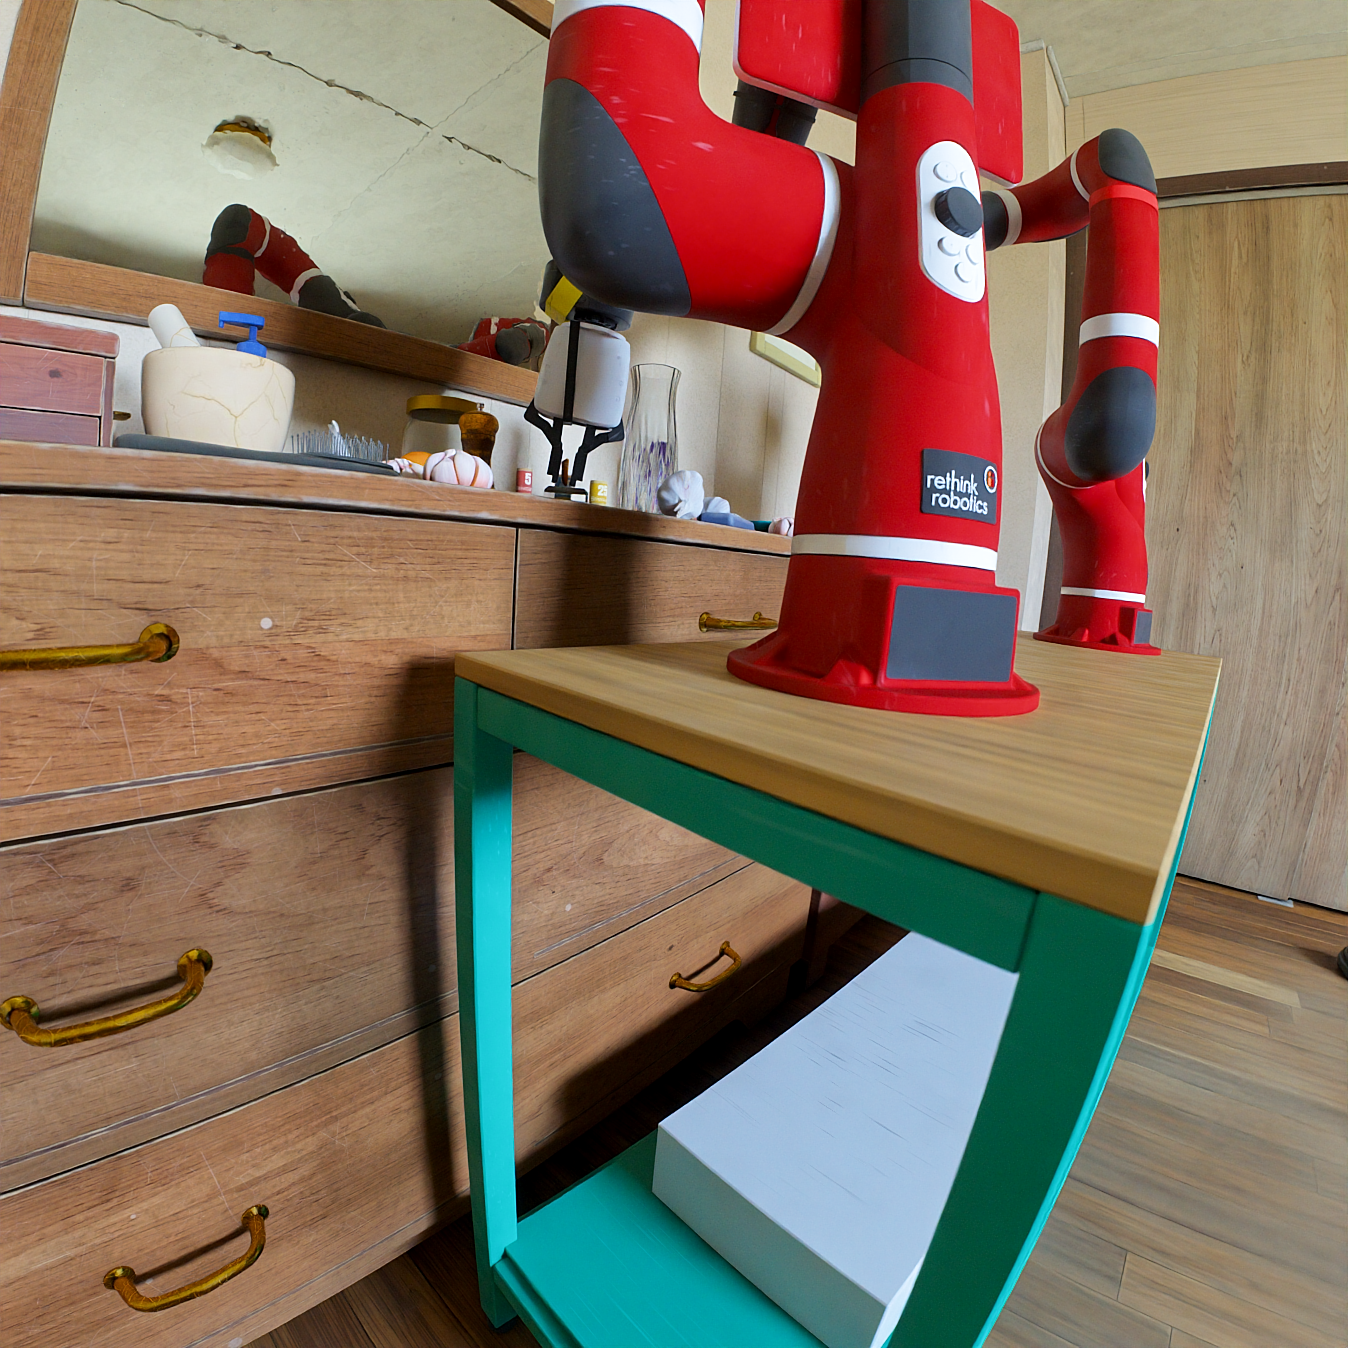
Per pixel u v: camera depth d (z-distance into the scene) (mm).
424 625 471
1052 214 833
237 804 389
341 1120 466
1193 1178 678
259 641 383
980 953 181
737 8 343
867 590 356
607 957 692
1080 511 944
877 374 358
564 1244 509
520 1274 486
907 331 350
